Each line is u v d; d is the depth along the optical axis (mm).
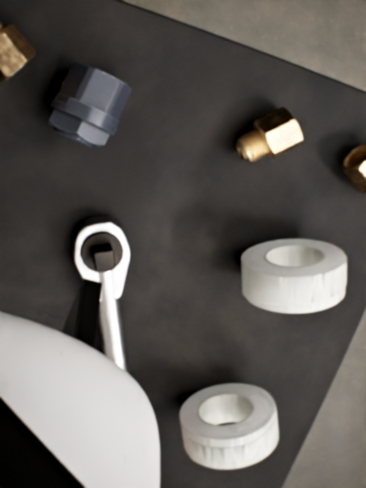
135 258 457
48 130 417
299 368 513
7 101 407
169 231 456
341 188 472
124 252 436
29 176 424
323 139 457
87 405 110
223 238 465
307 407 527
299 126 451
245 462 445
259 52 429
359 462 1866
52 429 103
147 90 422
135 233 451
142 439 118
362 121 459
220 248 467
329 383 524
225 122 439
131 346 477
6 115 409
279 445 534
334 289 421
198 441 448
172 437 510
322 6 1427
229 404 490
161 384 492
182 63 421
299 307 417
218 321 485
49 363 112
